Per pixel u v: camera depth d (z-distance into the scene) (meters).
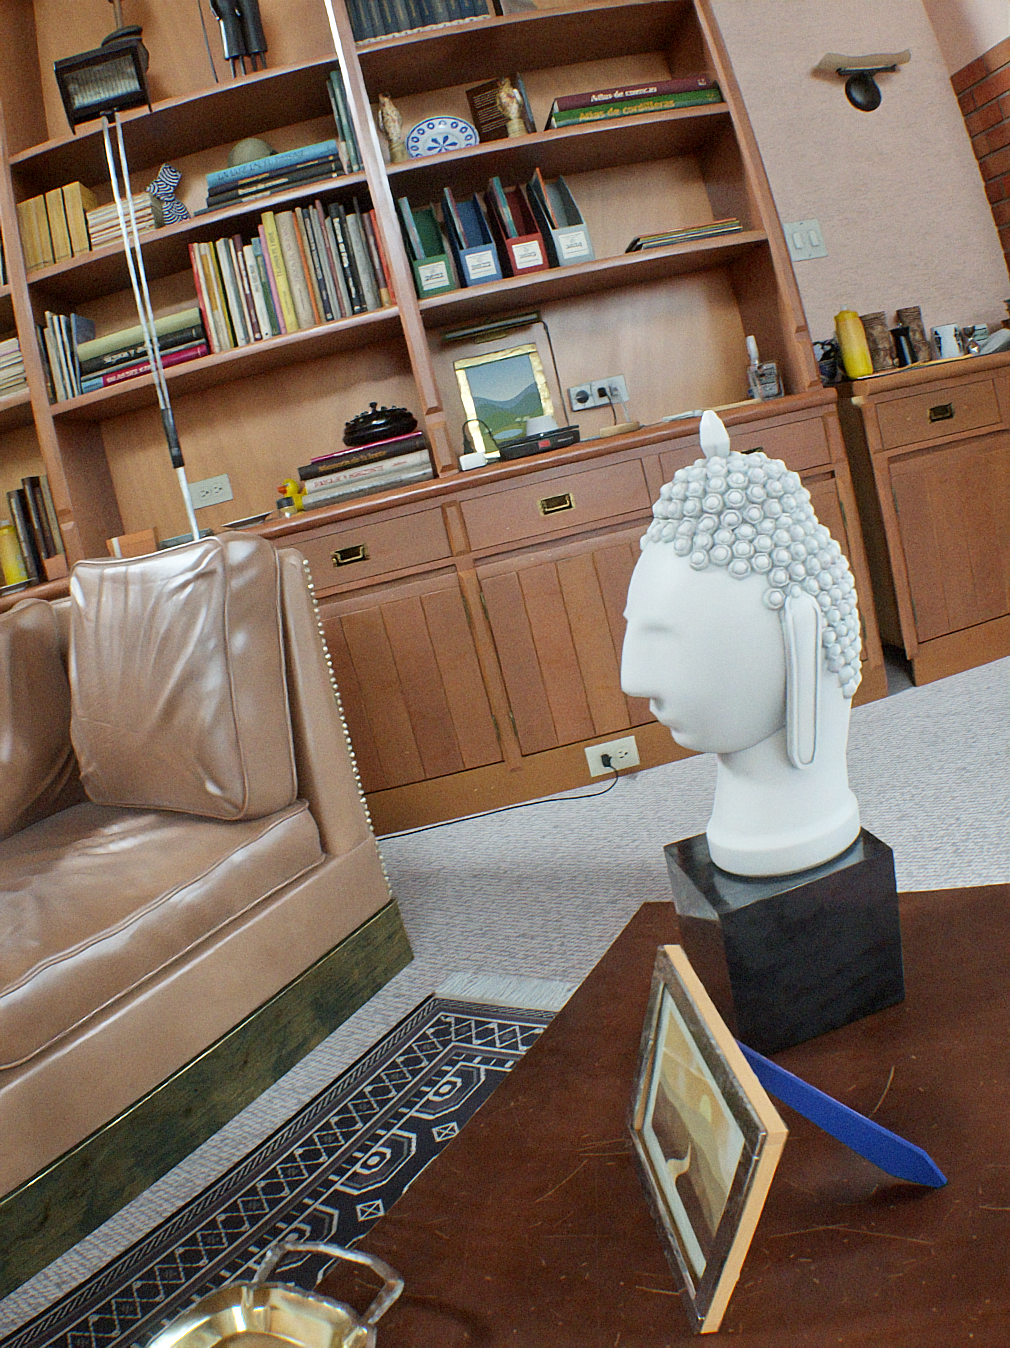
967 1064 0.579
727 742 0.675
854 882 0.666
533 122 2.405
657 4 2.207
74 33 2.459
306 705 1.550
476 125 2.460
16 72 2.255
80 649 1.550
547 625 2.286
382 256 2.252
